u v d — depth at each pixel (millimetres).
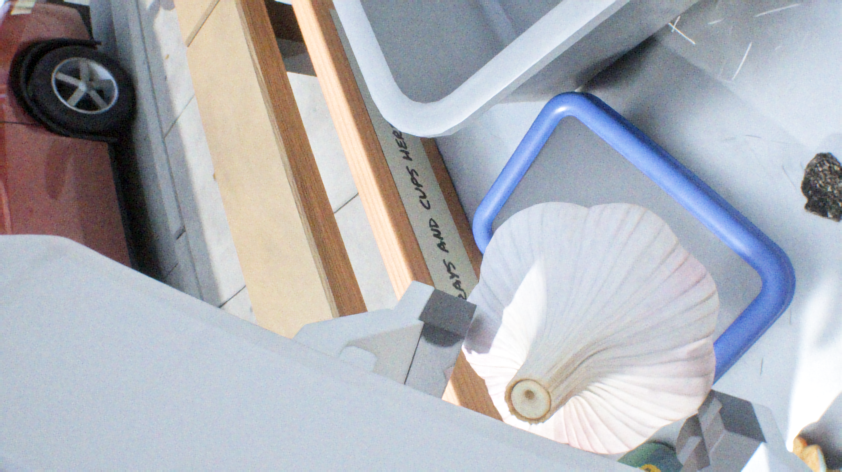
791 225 333
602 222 119
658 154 328
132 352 68
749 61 345
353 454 64
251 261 544
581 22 271
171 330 74
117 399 60
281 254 512
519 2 450
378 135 462
